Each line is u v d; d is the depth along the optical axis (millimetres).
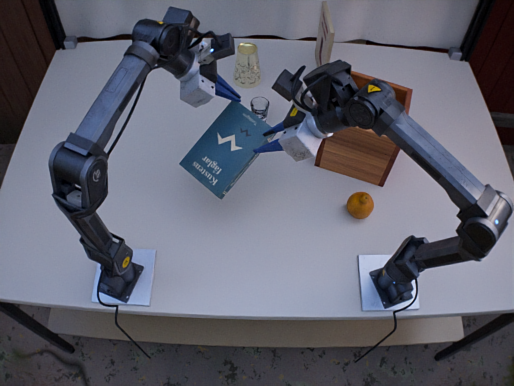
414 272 853
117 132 1274
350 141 1078
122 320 1488
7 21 1515
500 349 1638
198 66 853
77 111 1321
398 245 1091
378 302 999
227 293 1024
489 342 1657
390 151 1053
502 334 1672
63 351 1637
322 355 1652
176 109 1321
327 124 763
